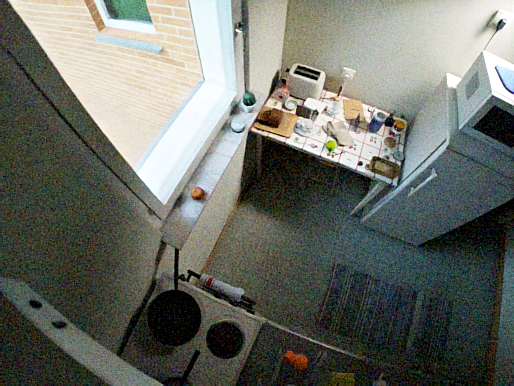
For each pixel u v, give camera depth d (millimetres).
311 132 1642
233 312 1045
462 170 1109
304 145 1607
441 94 1269
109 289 794
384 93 1650
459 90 1137
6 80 319
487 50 1067
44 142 412
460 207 1340
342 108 1752
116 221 723
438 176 1227
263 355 966
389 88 1598
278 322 1809
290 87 1718
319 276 1961
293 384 910
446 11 1028
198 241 1566
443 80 1286
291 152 2461
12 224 389
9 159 350
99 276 720
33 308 334
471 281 1906
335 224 2151
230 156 1240
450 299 1848
